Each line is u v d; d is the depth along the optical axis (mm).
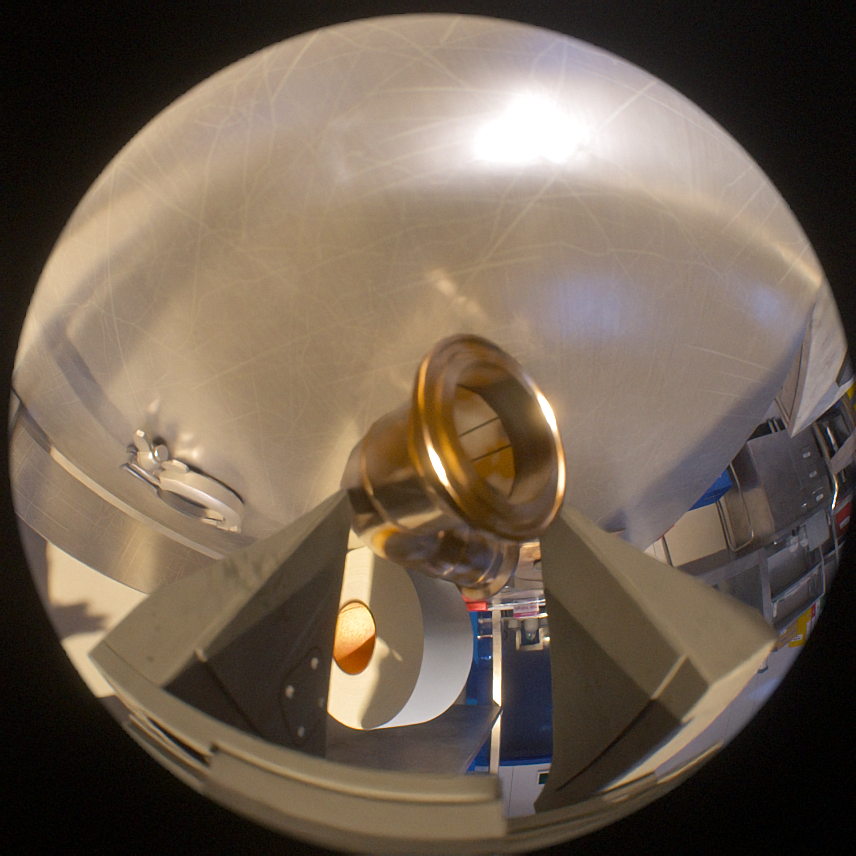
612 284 64
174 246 51
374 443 82
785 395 236
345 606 240
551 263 62
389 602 208
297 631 56
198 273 60
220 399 103
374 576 233
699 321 68
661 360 83
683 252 51
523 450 89
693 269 54
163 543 283
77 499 168
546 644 6502
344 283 68
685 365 83
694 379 88
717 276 53
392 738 503
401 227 57
